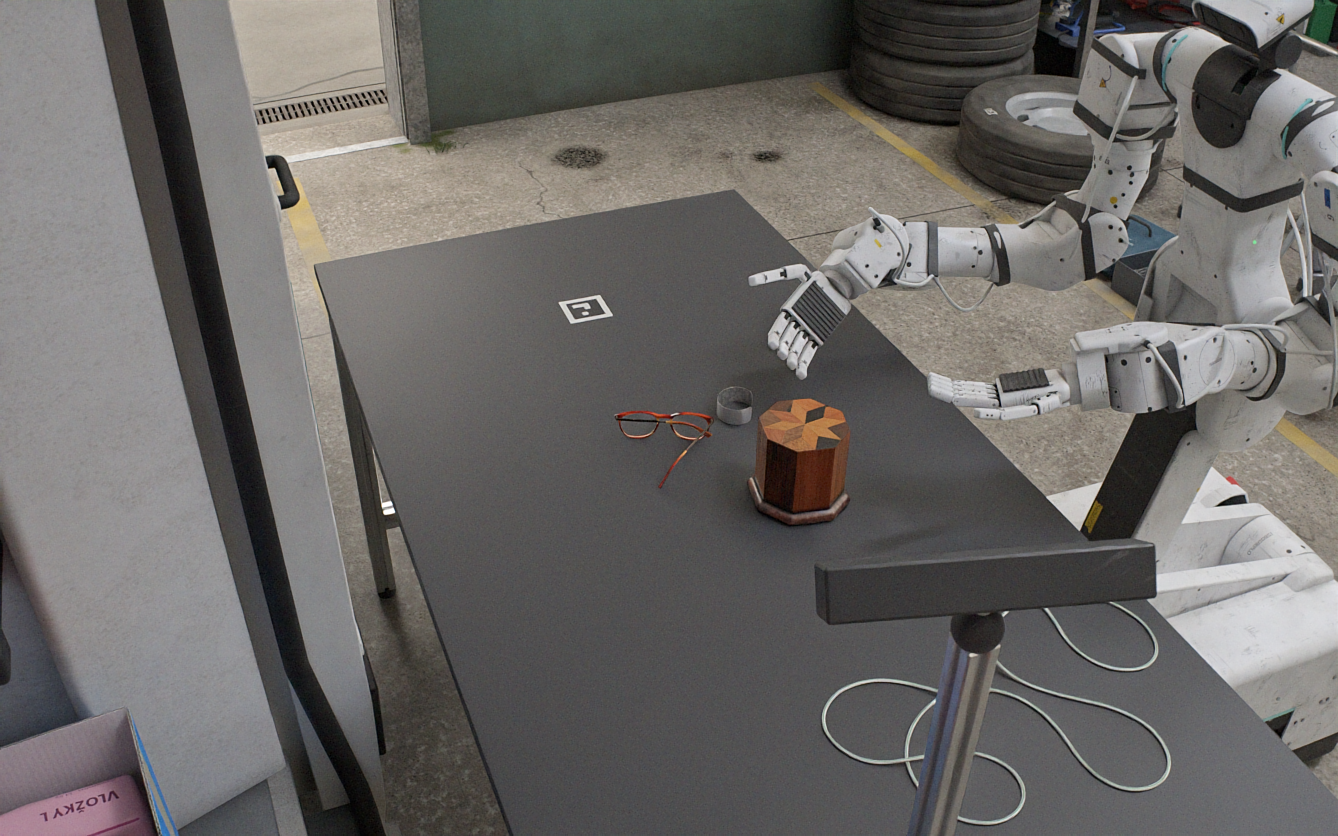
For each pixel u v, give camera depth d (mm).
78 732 1266
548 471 1711
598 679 1403
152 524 1276
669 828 1239
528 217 4053
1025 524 1614
